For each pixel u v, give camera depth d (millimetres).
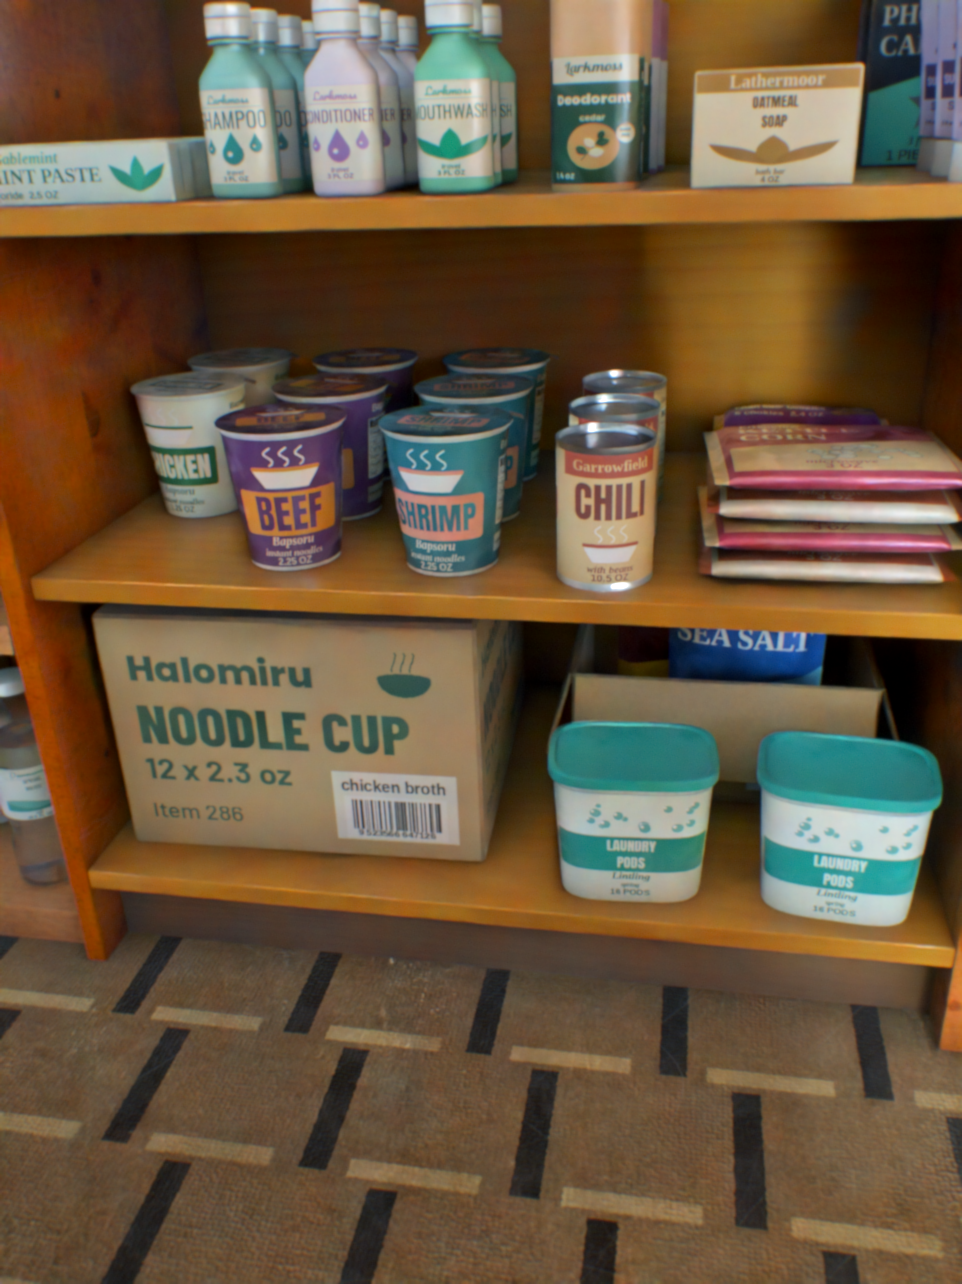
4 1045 887
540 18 947
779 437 792
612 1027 882
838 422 944
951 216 619
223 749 910
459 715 864
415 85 661
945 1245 704
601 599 757
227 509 952
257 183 696
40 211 710
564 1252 708
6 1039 892
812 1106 806
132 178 710
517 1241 717
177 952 980
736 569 763
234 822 941
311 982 940
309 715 884
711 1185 749
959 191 613
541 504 949
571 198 650
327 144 679
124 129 937
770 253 993
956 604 730
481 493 778
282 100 721
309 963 962
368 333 1089
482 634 868
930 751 921
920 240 967
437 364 1090
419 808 907
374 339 1091
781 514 743
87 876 933
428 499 773
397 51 789
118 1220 740
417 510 782
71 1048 881
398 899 884
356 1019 899
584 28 628
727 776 954
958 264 901
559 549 784
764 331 1022
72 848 922
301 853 943
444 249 1042
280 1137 797
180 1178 768
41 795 973
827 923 840
